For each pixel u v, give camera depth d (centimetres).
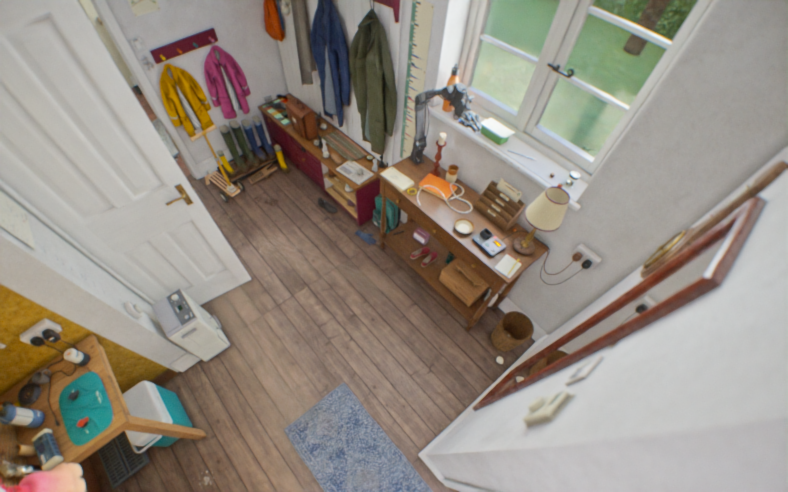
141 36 201.4
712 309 43.8
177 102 243.4
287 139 292.6
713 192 99.6
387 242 255.2
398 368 225.4
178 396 215.0
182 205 172.4
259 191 304.9
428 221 191.0
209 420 208.1
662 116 99.1
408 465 196.5
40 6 82.0
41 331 125.9
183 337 186.5
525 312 227.9
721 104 83.7
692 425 27.9
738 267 46.9
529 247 170.9
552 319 209.2
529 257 170.9
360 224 283.3
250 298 250.5
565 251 169.1
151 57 215.2
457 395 216.9
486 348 232.4
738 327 33.9
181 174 158.1
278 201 298.5
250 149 328.4
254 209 294.0
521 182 165.3
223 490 189.1
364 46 180.6
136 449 179.0
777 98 72.0
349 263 265.9
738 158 88.0
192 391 216.7
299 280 258.2
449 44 152.0
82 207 141.5
